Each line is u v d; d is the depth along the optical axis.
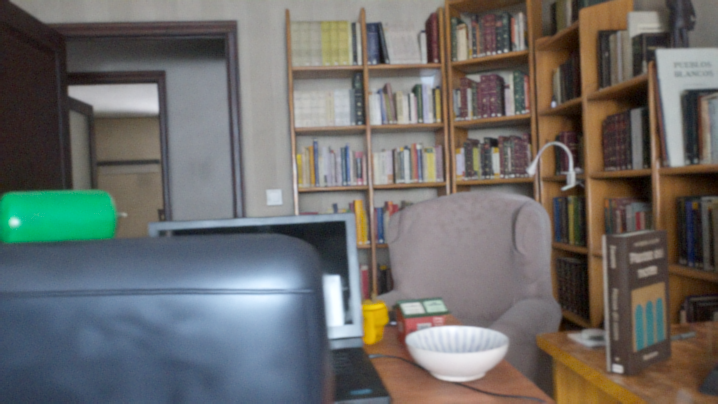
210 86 4.503
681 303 1.933
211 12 3.277
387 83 3.127
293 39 3.076
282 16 3.316
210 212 4.516
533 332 1.879
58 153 3.059
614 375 0.949
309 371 0.402
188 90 4.488
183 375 0.389
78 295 0.390
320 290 0.411
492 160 3.046
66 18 3.202
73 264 0.405
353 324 1.011
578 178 2.488
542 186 2.879
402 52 3.134
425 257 2.534
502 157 3.014
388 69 3.151
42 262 0.409
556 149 2.797
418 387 0.849
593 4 2.467
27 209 1.115
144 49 4.452
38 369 0.397
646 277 0.982
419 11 3.392
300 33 3.149
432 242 2.539
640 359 0.965
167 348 0.387
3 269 0.409
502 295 2.361
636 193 2.411
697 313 1.823
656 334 1.002
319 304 0.407
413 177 3.148
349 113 3.113
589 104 2.386
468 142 3.112
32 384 0.399
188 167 4.496
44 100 2.911
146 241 0.423
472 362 0.824
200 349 0.386
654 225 1.945
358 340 1.007
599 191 2.395
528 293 2.251
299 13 3.325
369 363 0.914
